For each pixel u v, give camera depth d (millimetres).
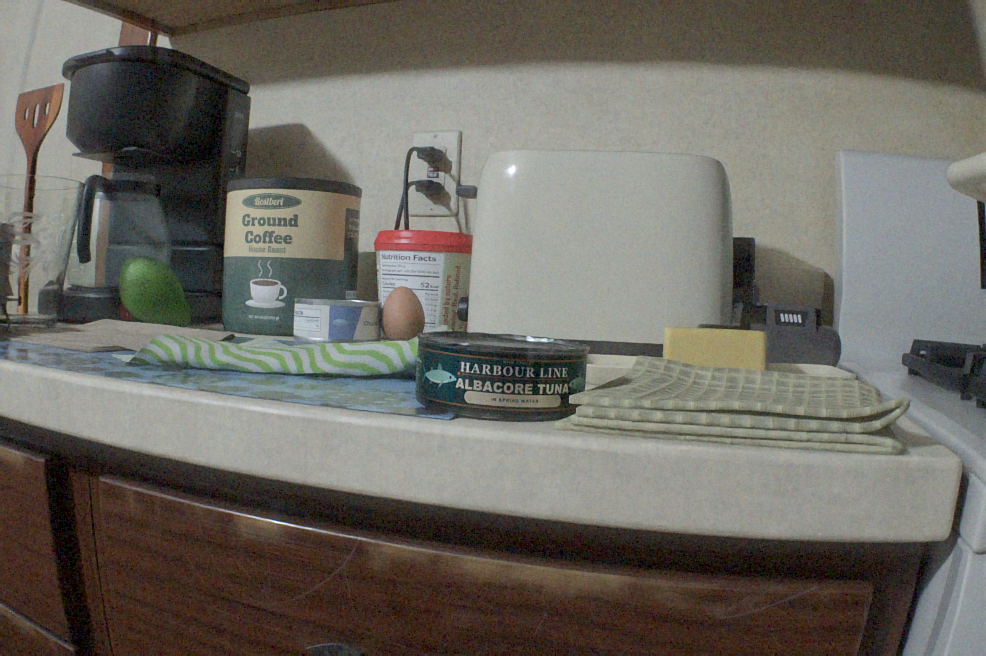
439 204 1021
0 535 483
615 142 953
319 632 389
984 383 434
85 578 474
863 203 744
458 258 816
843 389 389
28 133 875
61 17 1297
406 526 392
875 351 742
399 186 1044
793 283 870
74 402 409
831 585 311
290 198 793
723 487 300
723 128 911
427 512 388
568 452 320
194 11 1086
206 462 378
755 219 902
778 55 885
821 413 298
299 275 800
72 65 805
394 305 735
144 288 758
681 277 667
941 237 712
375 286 1035
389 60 1047
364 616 380
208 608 413
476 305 718
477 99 1008
